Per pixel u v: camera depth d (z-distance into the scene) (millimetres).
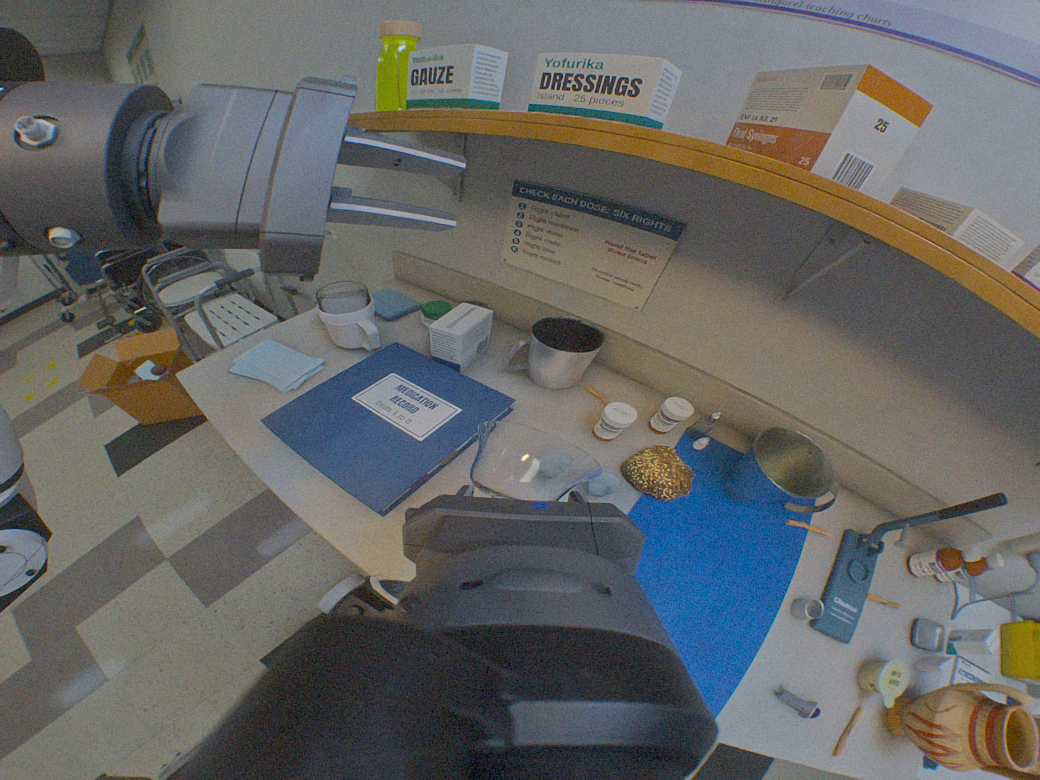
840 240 313
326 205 110
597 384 667
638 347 623
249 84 568
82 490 960
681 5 173
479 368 661
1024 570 314
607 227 492
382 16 304
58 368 1411
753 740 207
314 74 471
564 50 285
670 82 199
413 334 714
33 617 491
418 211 142
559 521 158
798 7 122
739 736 215
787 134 185
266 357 600
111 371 1112
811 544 445
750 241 392
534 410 601
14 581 81
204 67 568
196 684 570
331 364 624
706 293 490
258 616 833
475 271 736
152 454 1193
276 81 526
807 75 136
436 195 623
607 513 165
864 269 322
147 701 455
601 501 486
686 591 386
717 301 489
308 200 105
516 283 699
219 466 1233
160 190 75
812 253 347
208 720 481
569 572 87
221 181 86
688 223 424
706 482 524
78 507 899
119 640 585
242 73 539
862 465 485
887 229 154
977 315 251
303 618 868
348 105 92
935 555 357
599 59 191
